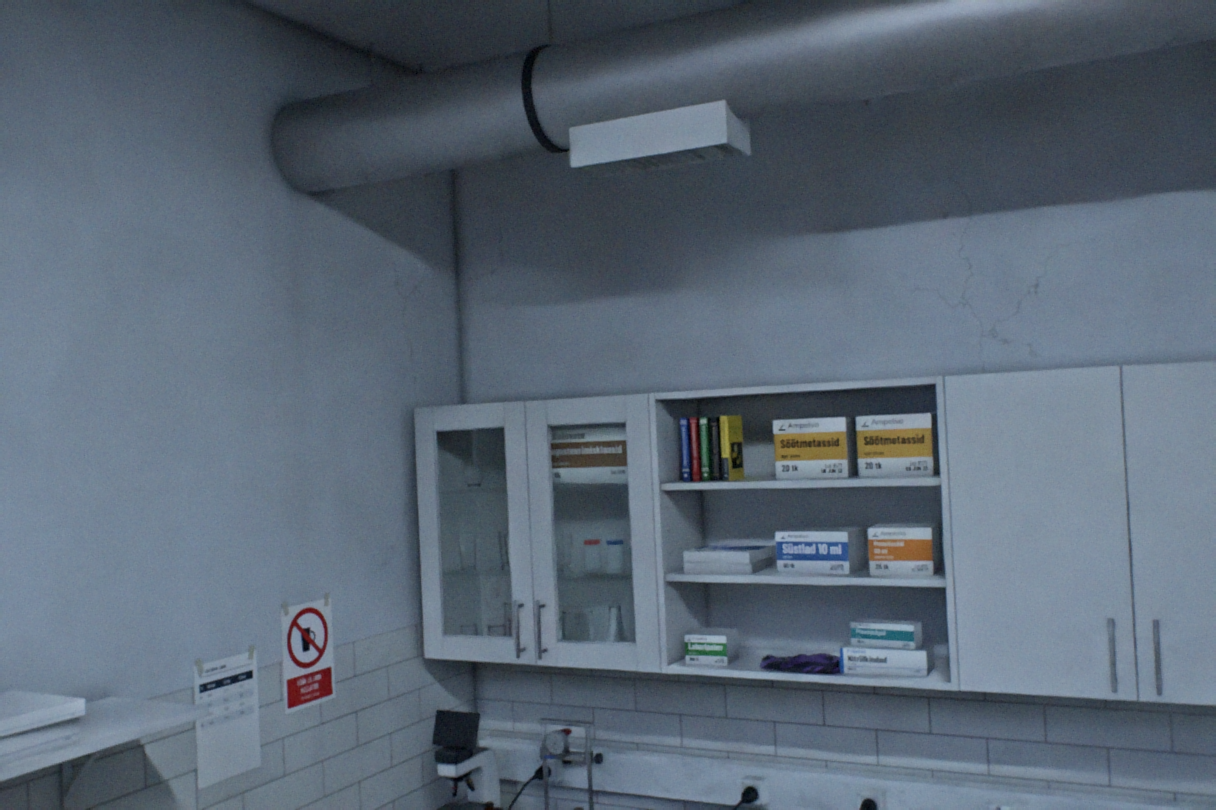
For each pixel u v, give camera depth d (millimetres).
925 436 3034
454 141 2960
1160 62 2975
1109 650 2725
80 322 2625
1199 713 2939
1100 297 3041
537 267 3812
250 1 3127
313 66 3359
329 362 3357
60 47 2614
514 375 3853
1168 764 2972
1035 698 3117
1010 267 3142
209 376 2954
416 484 3692
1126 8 2239
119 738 2299
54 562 2537
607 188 3694
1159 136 2976
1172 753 2968
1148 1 2219
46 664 2507
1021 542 2813
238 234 3066
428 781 3671
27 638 2471
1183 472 2654
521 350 3841
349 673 3367
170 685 2797
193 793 2843
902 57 2443
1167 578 2669
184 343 2887
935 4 2380
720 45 2594
